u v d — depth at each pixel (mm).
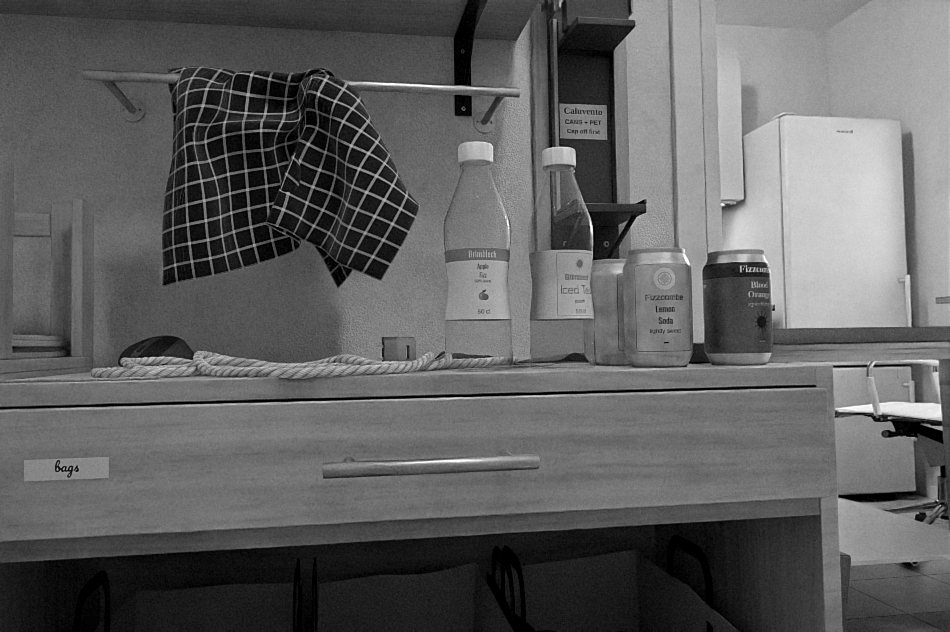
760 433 699
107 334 1015
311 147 931
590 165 1117
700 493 686
